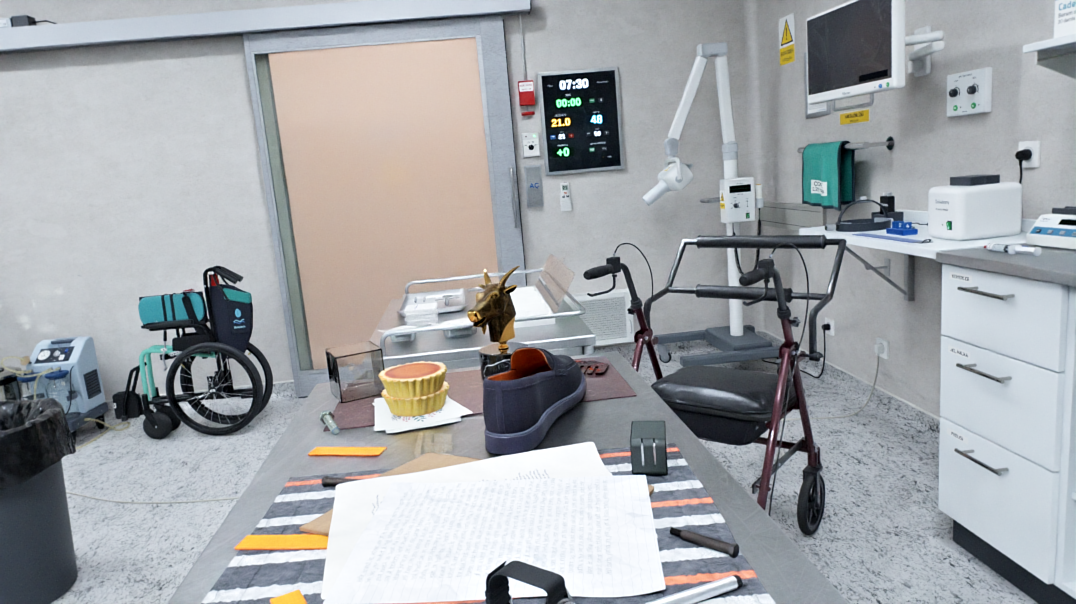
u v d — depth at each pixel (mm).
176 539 2680
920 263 2946
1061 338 1666
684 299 4546
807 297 2135
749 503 702
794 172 3971
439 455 877
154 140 4109
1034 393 1758
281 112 4096
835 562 2155
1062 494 1728
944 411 2110
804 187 3545
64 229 4146
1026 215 2363
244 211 4219
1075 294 1632
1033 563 1817
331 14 3953
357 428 1021
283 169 4142
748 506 696
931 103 2776
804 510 2237
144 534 2744
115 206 4150
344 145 4157
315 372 4344
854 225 2733
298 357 4344
